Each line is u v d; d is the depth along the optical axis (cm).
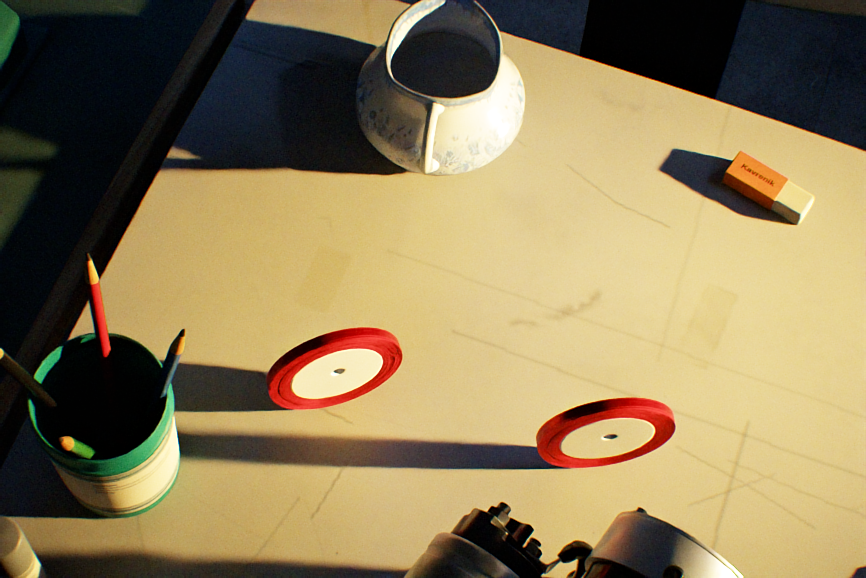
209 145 101.2
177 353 77.3
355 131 102.1
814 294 97.3
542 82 104.8
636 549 77.5
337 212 98.9
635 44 162.9
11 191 101.2
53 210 100.6
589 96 104.4
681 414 92.7
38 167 102.3
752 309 96.6
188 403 91.9
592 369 94.0
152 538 87.5
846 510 89.9
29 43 106.1
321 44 105.7
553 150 102.0
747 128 103.7
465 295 96.3
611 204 100.1
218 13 109.5
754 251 98.7
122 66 106.7
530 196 100.1
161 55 107.3
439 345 94.5
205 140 101.4
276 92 103.5
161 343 93.8
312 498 89.2
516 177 100.8
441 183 100.3
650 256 98.2
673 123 103.6
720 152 102.5
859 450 91.9
